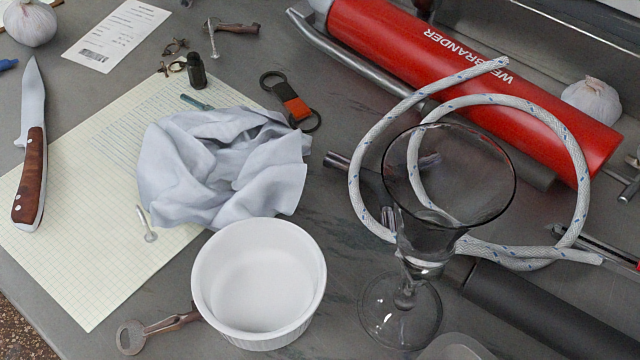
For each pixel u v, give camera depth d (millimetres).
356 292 394
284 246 396
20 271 401
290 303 382
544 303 357
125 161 463
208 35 567
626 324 382
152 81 523
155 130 416
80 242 415
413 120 498
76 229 422
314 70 537
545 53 522
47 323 377
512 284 364
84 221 427
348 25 515
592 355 344
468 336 344
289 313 378
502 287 364
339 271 404
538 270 407
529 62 540
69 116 496
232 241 385
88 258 407
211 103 506
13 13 523
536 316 355
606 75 495
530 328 359
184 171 397
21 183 424
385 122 460
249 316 376
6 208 433
